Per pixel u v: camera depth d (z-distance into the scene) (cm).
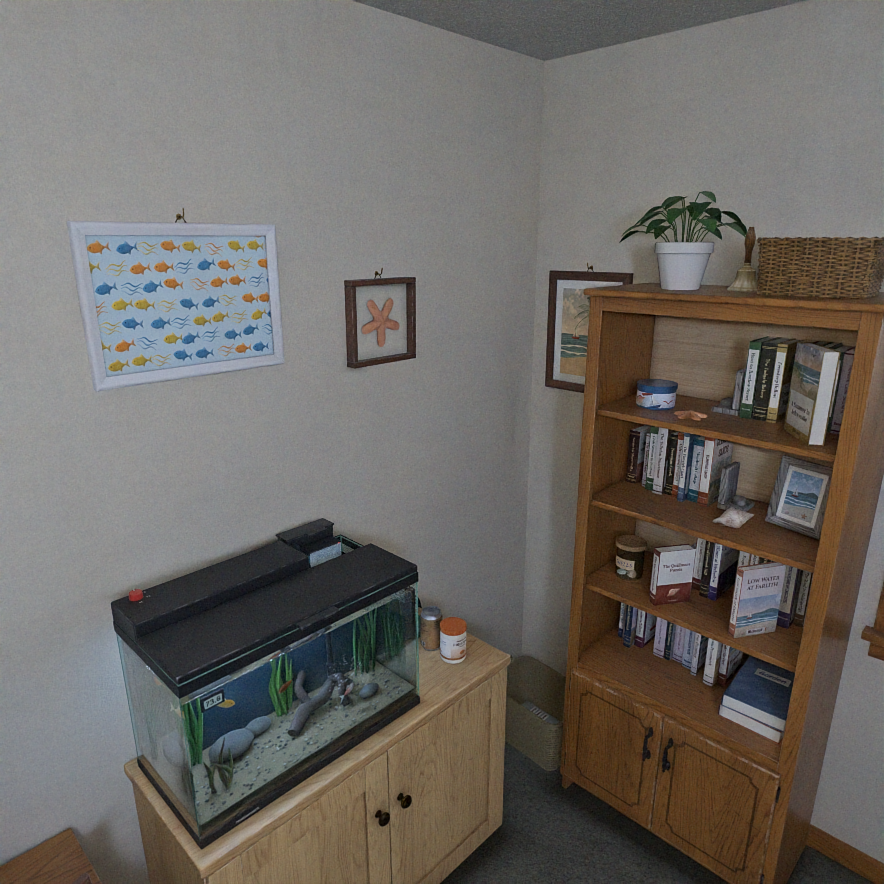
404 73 178.6
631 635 220.2
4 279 123.1
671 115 193.1
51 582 140.3
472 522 241.8
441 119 191.3
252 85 149.3
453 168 198.7
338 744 154.5
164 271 142.8
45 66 120.9
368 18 167.2
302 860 148.4
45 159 123.9
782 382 171.4
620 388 201.2
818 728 182.4
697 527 178.8
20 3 116.4
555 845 211.2
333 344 180.3
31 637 139.7
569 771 224.4
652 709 196.1
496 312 226.9
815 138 169.2
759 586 174.3
